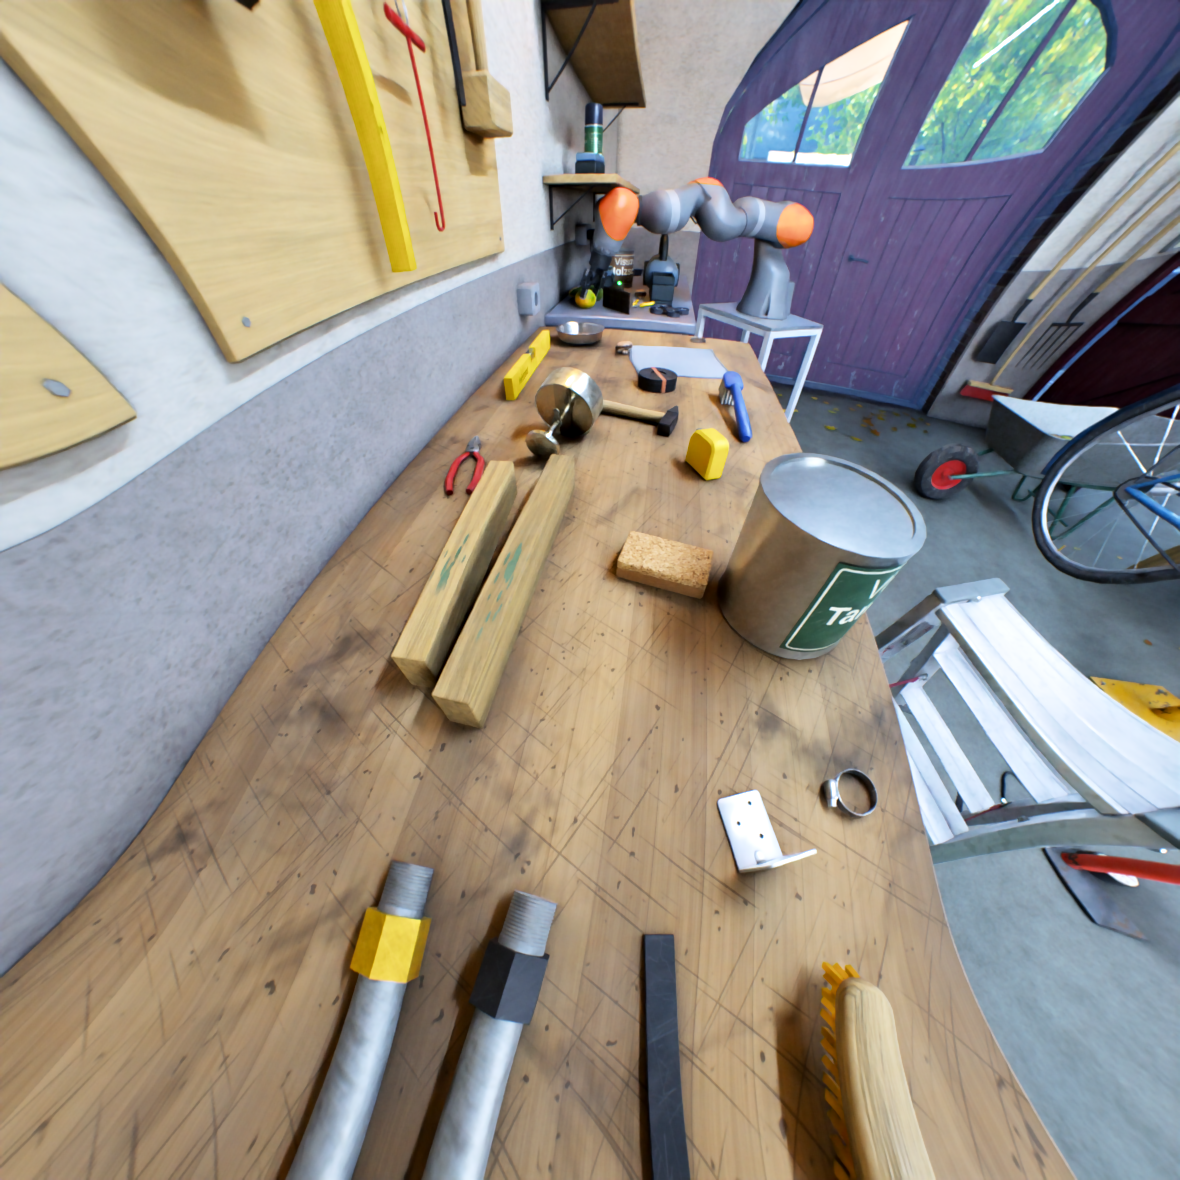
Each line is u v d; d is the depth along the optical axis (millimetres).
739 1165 176
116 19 220
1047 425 1833
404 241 428
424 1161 177
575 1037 211
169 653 302
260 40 279
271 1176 177
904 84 1885
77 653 234
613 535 530
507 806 313
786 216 1208
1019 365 2501
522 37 730
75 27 208
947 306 2545
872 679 385
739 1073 196
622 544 519
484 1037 188
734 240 2603
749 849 286
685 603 454
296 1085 193
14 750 212
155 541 280
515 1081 195
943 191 2115
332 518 501
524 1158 177
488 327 868
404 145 437
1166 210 1958
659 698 377
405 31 371
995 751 1133
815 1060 198
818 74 1900
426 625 362
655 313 1283
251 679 384
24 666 211
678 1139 175
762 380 932
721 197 1103
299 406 410
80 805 242
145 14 229
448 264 616
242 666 387
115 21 219
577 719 363
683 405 809
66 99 203
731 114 2051
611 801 316
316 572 487
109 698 255
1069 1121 670
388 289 487
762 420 773
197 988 218
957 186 2093
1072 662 1355
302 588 466
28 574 208
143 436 258
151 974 222
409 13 416
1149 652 1384
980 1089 193
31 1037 211
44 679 219
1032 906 852
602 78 1154
